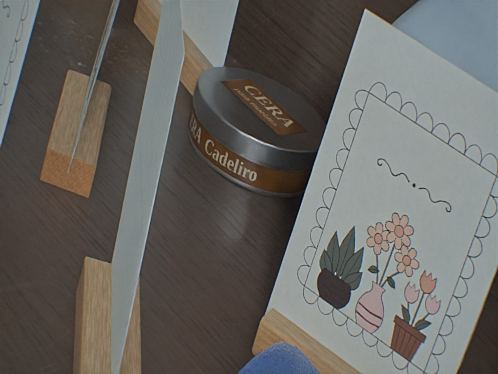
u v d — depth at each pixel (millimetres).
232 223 784
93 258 696
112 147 803
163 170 804
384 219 649
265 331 673
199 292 709
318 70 928
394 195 645
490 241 625
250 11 971
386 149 643
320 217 666
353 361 669
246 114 832
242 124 818
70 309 651
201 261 735
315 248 669
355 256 660
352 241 659
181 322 679
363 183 652
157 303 685
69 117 769
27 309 638
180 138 848
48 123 797
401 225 645
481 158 621
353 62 644
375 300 658
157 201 771
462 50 679
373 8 889
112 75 885
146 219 547
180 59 518
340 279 665
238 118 823
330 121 655
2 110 615
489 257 627
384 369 661
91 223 724
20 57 602
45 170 737
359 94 645
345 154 654
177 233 750
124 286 589
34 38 885
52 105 818
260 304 723
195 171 819
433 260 640
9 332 618
